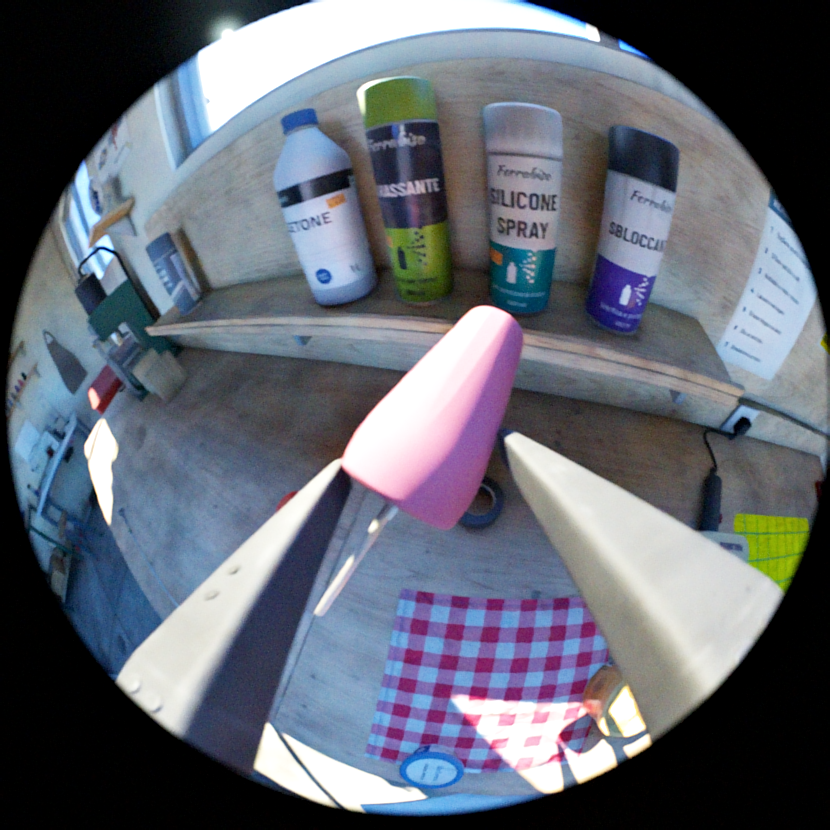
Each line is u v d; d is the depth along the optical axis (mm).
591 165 168
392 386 512
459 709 173
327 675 213
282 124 147
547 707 151
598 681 143
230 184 277
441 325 237
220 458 453
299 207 206
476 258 313
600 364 207
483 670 208
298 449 447
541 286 223
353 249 260
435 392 94
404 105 122
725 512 231
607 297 203
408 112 127
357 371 552
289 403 521
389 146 152
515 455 85
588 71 74
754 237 91
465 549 317
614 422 396
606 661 172
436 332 246
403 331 257
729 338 211
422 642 243
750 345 189
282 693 185
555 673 184
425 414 90
